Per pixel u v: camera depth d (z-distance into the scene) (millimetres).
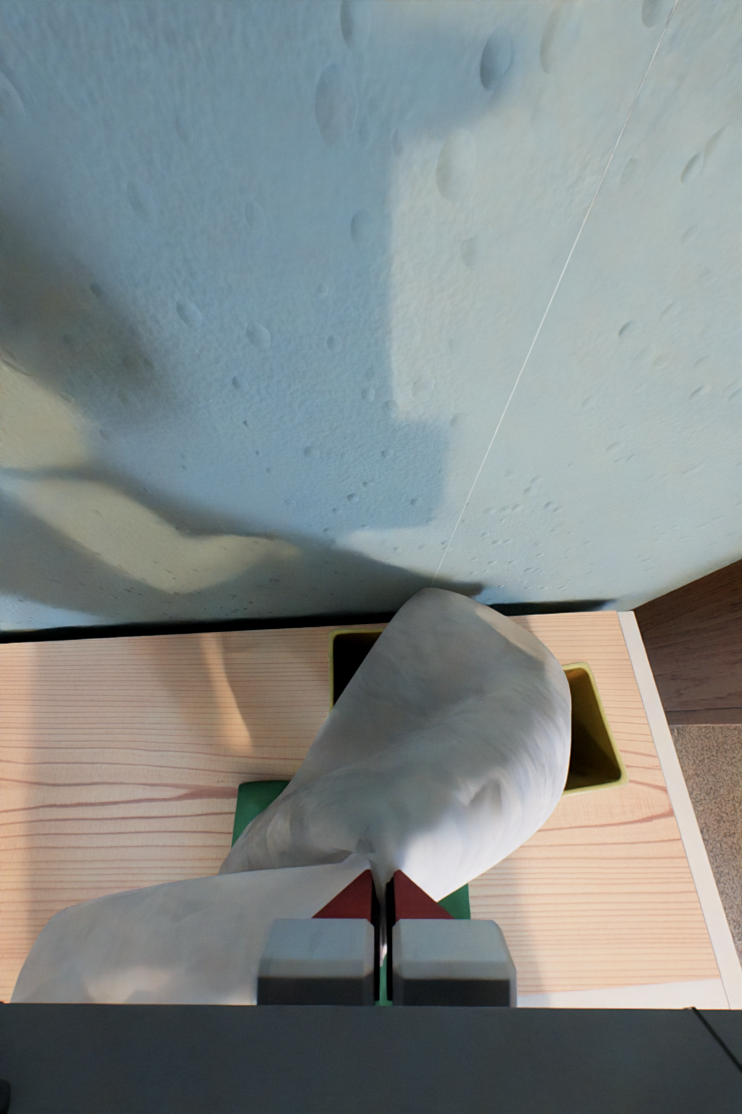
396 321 125
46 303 114
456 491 219
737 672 422
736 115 86
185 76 76
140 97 78
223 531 245
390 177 92
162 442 169
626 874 342
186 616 410
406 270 111
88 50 73
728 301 125
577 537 284
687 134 88
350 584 349
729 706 434
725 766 937
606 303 123
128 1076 53
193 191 92
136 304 115
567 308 124
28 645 406
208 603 374
